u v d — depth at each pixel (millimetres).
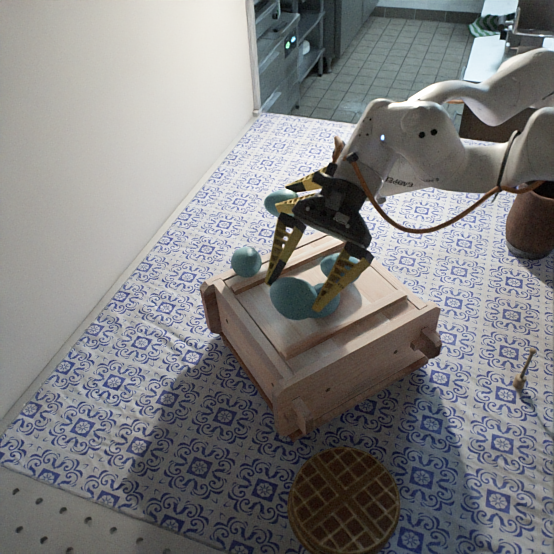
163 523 888
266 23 3137
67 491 935
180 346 1162
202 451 980
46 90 986
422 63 4376
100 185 1189
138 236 1376
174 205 1519
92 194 1170
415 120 693
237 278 1062
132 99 1236
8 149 932
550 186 1276
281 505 902
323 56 4224
